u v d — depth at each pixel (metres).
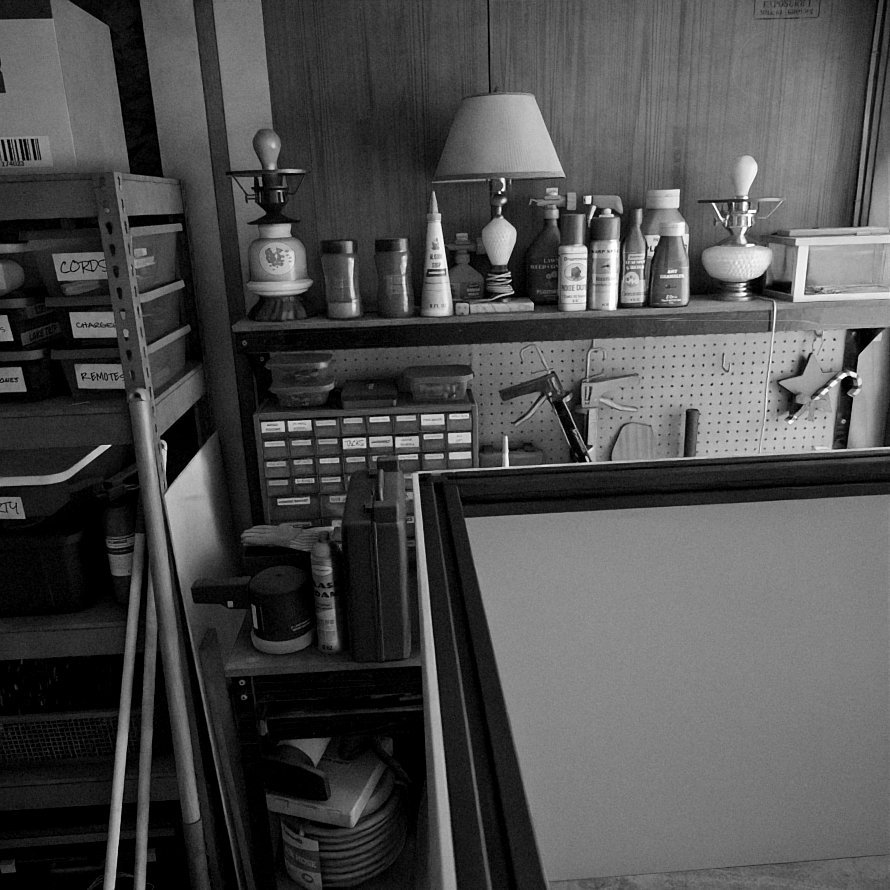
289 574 1.545
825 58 1.790
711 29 1.759
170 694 1.513
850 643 0.945
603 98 1.790
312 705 1.600
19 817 1.848
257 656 1.518
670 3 1.739
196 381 1.796
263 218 1.673
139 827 1.580
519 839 0.356
